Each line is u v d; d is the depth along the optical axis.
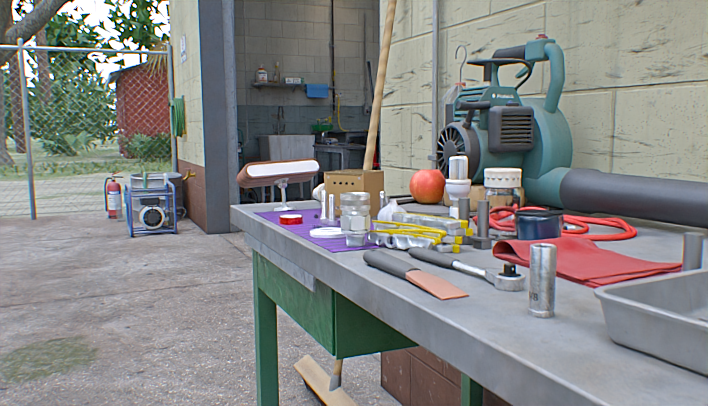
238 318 3.085
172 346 2.697
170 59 6.932
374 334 0.926
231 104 5.542
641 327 0.443
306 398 2.167
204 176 5.505
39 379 2.354
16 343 2.754
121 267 4.252
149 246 5.004
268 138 6.902
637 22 1.121
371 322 0.921
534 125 1.197
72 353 2.622
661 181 0.964
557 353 0.454
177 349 2.660
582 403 0.389
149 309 3.254
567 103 1.297
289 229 1.010
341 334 0.903
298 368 2.193
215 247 4.935
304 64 7.562
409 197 1.466
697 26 1.013
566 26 1.286
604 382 0.402
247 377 2.354
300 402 2.135
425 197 1.310
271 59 7.391
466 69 1.632
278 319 3.063
